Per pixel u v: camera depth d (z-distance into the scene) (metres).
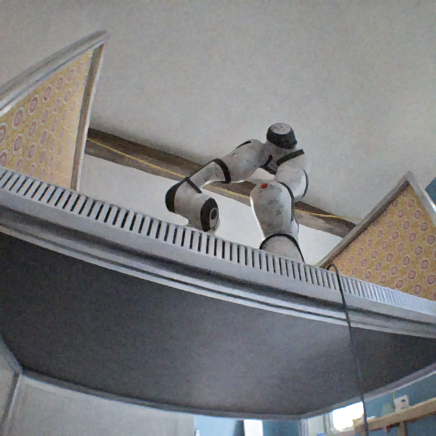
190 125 2.240
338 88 1.962
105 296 0.568
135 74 1.931
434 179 2.481
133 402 1.311
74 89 1.025
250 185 2.592
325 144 2.316
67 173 1.396
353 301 0.520
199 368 0.870
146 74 1.934
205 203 0.909
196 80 1.975
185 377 0.955
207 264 0.443
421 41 1.601
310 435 2.986
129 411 1.474
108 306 0.598
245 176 1.040
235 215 2.915
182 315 0.608
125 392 1.233
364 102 2.020
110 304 0.591
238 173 1.024
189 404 1.336
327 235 3.088
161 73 1.933
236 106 2.118
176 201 0.943
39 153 0.928
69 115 1.098
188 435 1.504
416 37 1.587
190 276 0.444
